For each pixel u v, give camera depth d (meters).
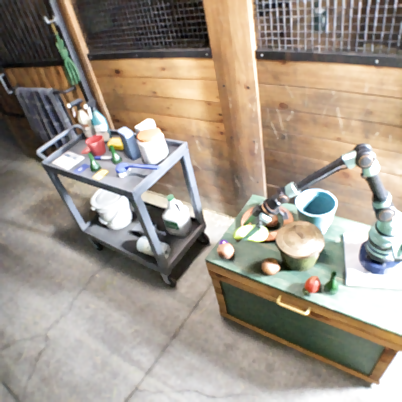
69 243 2.607
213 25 1.518
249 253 1.487
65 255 2.510
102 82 2.301
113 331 1.929
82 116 1.987
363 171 1.008
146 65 1.961
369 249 1.241
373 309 1.162
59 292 2.236
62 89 2.502
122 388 1.652
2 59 2.744
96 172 1.793
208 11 1.482
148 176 1.598
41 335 1.988
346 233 1.441
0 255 2.661
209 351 1.729
